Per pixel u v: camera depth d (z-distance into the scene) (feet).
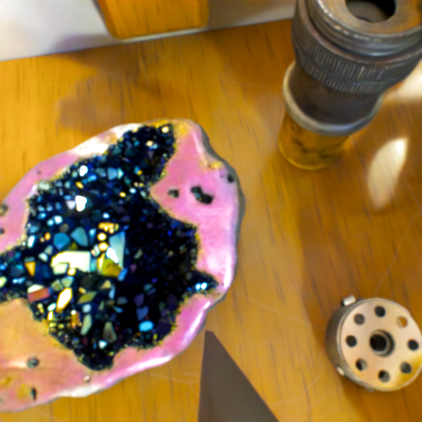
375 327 0.406
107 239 0.408
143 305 0.394
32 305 0.353
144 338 0.357
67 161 0.396
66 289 0.369
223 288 0.356
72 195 0.412
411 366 0.394
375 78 0.309
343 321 0.442
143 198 0.394
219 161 0.397
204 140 0.416
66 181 0.402
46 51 0.581
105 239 0.405
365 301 0.437
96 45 0.586
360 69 0.300
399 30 0.299
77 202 0.408
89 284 0.374
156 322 0.377
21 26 0.531
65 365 0.337
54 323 0.348
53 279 0.385
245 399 0.180
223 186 0.386
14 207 0.382
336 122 0.395
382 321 0.407
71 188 0.402
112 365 0.337
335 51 0.297
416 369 0.393
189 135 0.403
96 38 0.573
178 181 0.388
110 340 0.383
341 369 0.415
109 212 0.424
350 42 0.286
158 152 0.427
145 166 0.418
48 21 0.531
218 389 0.186
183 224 0.375
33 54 0.582
